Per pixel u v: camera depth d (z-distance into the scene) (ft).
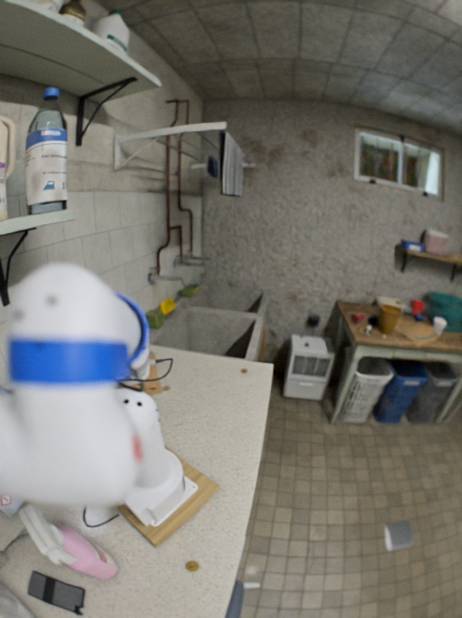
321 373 5.694
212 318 4.468
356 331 4.411
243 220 5.734
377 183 4.683
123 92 1.766
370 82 2.763
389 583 1.572
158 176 3.631
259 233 5.771
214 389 2.419
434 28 0.760
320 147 4.611
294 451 4.638
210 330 4.568
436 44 1.025
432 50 1.188
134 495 1.089
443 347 3.761
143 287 3.705
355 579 1.868
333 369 6.714
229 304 5.909
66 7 0.589
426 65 1.586
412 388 4.890
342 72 2.712
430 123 3.420
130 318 0.700
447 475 3.193
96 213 2.418
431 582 1.195
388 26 1.156
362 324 4.694
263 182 5.261
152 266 3.899
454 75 1.427
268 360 7.094
